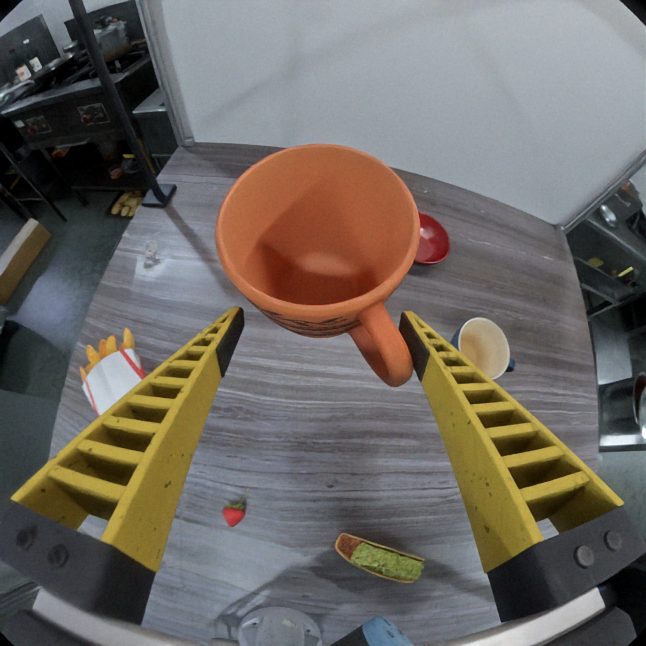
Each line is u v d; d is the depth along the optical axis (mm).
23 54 645
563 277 538
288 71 395
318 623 280
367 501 355
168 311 421
